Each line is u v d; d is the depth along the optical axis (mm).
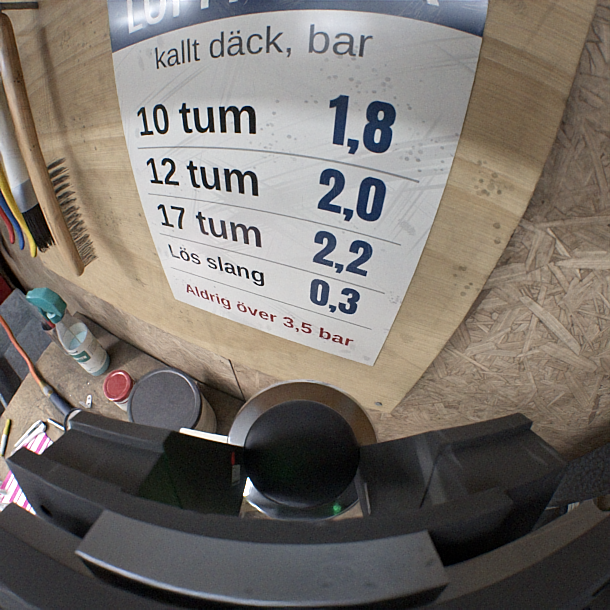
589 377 171
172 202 180
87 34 85
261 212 163
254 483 97
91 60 101
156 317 333
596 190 87
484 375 222
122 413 429
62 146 168
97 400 435
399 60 81
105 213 217
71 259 209
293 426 108
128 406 346
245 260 198
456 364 225
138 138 145
